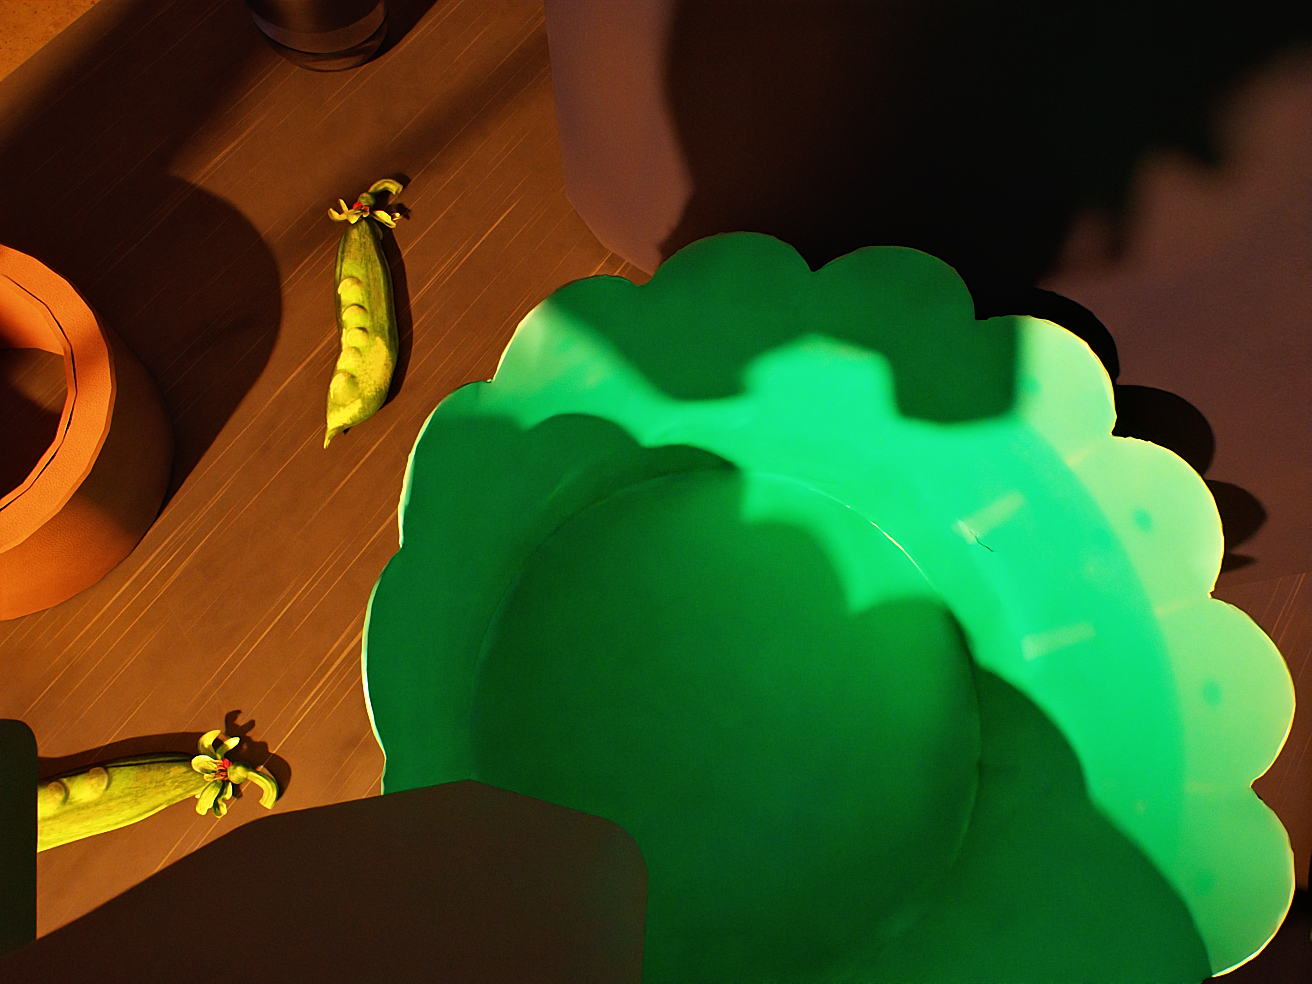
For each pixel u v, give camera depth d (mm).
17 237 325
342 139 353
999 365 241
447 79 367
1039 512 265
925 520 311
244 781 286
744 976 288
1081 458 241
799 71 222
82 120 341
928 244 249
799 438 307
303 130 352
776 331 255
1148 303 223
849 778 307
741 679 311
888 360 259
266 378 323
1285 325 207
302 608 303
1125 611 248
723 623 316
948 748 315
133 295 325
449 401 200
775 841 299
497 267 347
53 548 265
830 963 292
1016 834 283
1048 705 284
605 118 280
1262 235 191
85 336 270
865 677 317
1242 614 213
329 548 309
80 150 338
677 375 269
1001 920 264
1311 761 334
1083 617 264
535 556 316
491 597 297
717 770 303
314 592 305
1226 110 172
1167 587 232
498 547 280
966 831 308
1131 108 183
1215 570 216
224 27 360
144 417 286
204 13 360
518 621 309
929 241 248
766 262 227
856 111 223
